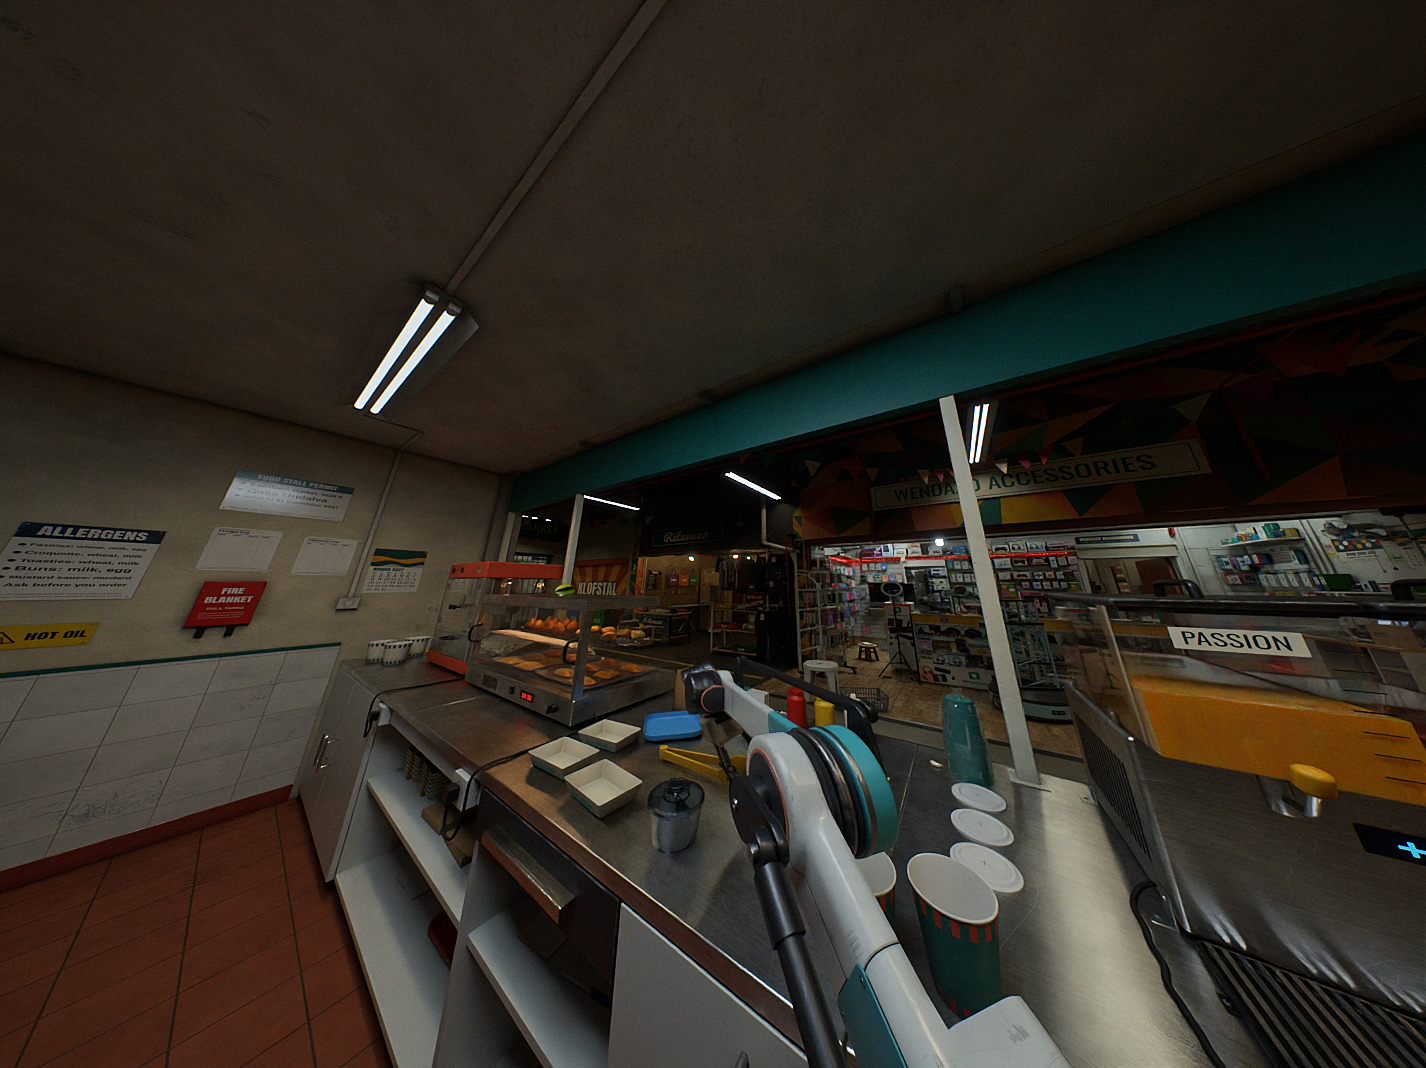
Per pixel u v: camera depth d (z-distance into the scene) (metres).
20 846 1.244
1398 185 0.660
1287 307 0.707
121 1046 0.809
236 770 1.623
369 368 1.390
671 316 1.155
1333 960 0.360
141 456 1.551
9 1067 0.773
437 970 0.894
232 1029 0.841
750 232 0.879
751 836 0.202
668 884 0.488
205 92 0.632
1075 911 0.450
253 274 1.005
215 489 1.697
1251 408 2.909
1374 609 0.357
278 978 0.950
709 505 6.247
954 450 0.992
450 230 0.877
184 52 0.585
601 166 0.742
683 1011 0.404
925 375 1.092
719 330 1.218
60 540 1.381
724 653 5.498
